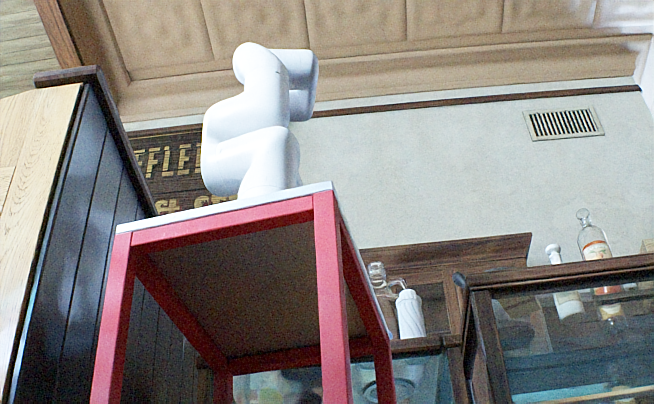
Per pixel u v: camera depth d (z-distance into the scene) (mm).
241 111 1272
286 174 1166
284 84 1323
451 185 4011
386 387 1093
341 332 755
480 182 4008
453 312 3160
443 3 4262
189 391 1589
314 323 1126
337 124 4411
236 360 1192
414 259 3375
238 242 960
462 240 3380
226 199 4022
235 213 905
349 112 4440
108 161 1200
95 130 1146
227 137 1283
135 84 4578
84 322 1016
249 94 1286
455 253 3369
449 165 4112
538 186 3953
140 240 916
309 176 4146
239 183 1219
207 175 1220
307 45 4450
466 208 3894
